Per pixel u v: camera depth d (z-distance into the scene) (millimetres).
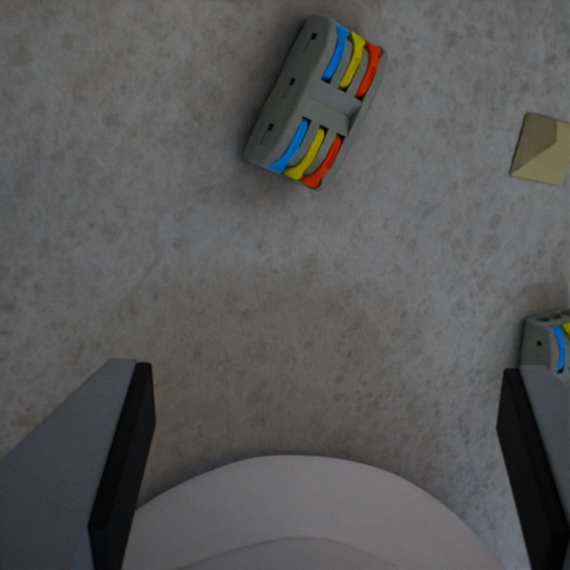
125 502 104
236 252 249
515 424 115
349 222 264
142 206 233
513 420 116
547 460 106
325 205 259
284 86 236
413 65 261
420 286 283
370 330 278
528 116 285
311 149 235
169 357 248
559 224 305
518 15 274
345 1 245
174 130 232
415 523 265
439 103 268
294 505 248
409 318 284
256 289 256
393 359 286
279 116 233
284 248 256
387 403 290
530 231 299
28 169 216
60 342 232
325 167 239
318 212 259
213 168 240
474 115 276
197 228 242
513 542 340
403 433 296
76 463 102
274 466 261
